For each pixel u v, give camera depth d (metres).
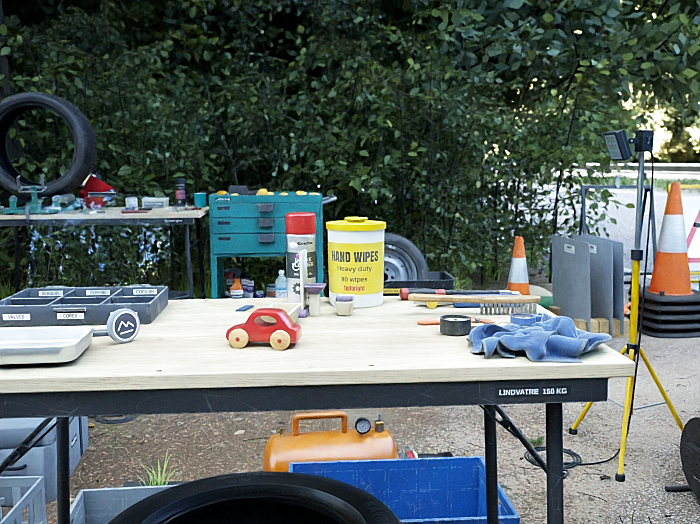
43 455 2.431
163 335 1.326
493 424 1.666
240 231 4.688
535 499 2.469
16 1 8.608
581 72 8.229
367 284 1.556
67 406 1.086
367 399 1.119
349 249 1.542
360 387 1.115
